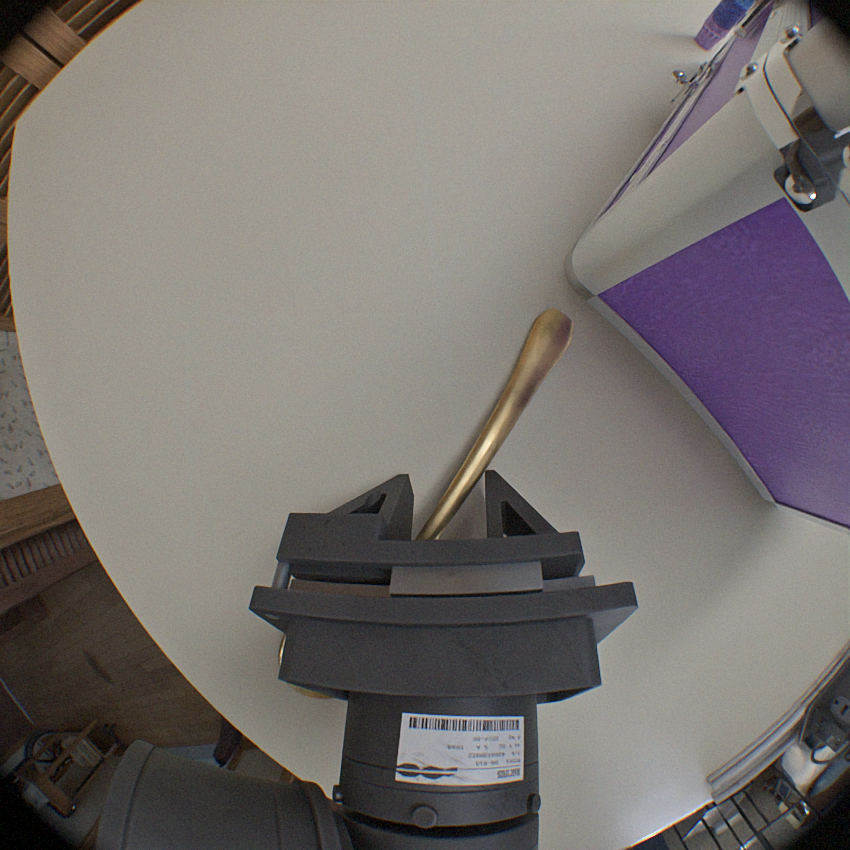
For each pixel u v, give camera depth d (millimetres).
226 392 163
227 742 955
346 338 163
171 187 154
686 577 174
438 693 69
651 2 142
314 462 166
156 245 157
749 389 113
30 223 150
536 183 158
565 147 156
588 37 149
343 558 96
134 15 132
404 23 148
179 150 153
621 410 166
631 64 150
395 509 122
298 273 160
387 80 152
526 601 81
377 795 53
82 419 163
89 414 163
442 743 61
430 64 151
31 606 949
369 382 164
